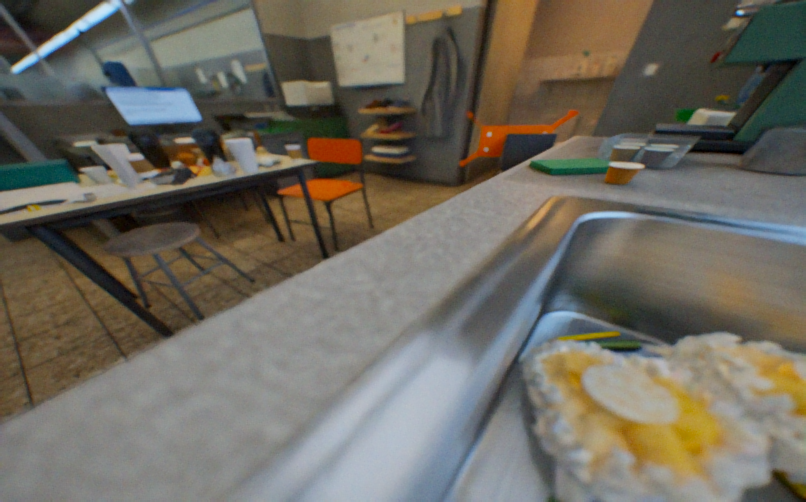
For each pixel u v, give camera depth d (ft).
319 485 0.256
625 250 0.893
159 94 6.899
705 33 4.914
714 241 0.755
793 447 0.543
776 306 0.756
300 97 9.166
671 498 0.481
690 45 5.085
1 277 5.149
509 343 0.478
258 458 0.283
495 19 6.889
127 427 0.313
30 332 3.871
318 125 9.665
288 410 0.326
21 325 3.999
